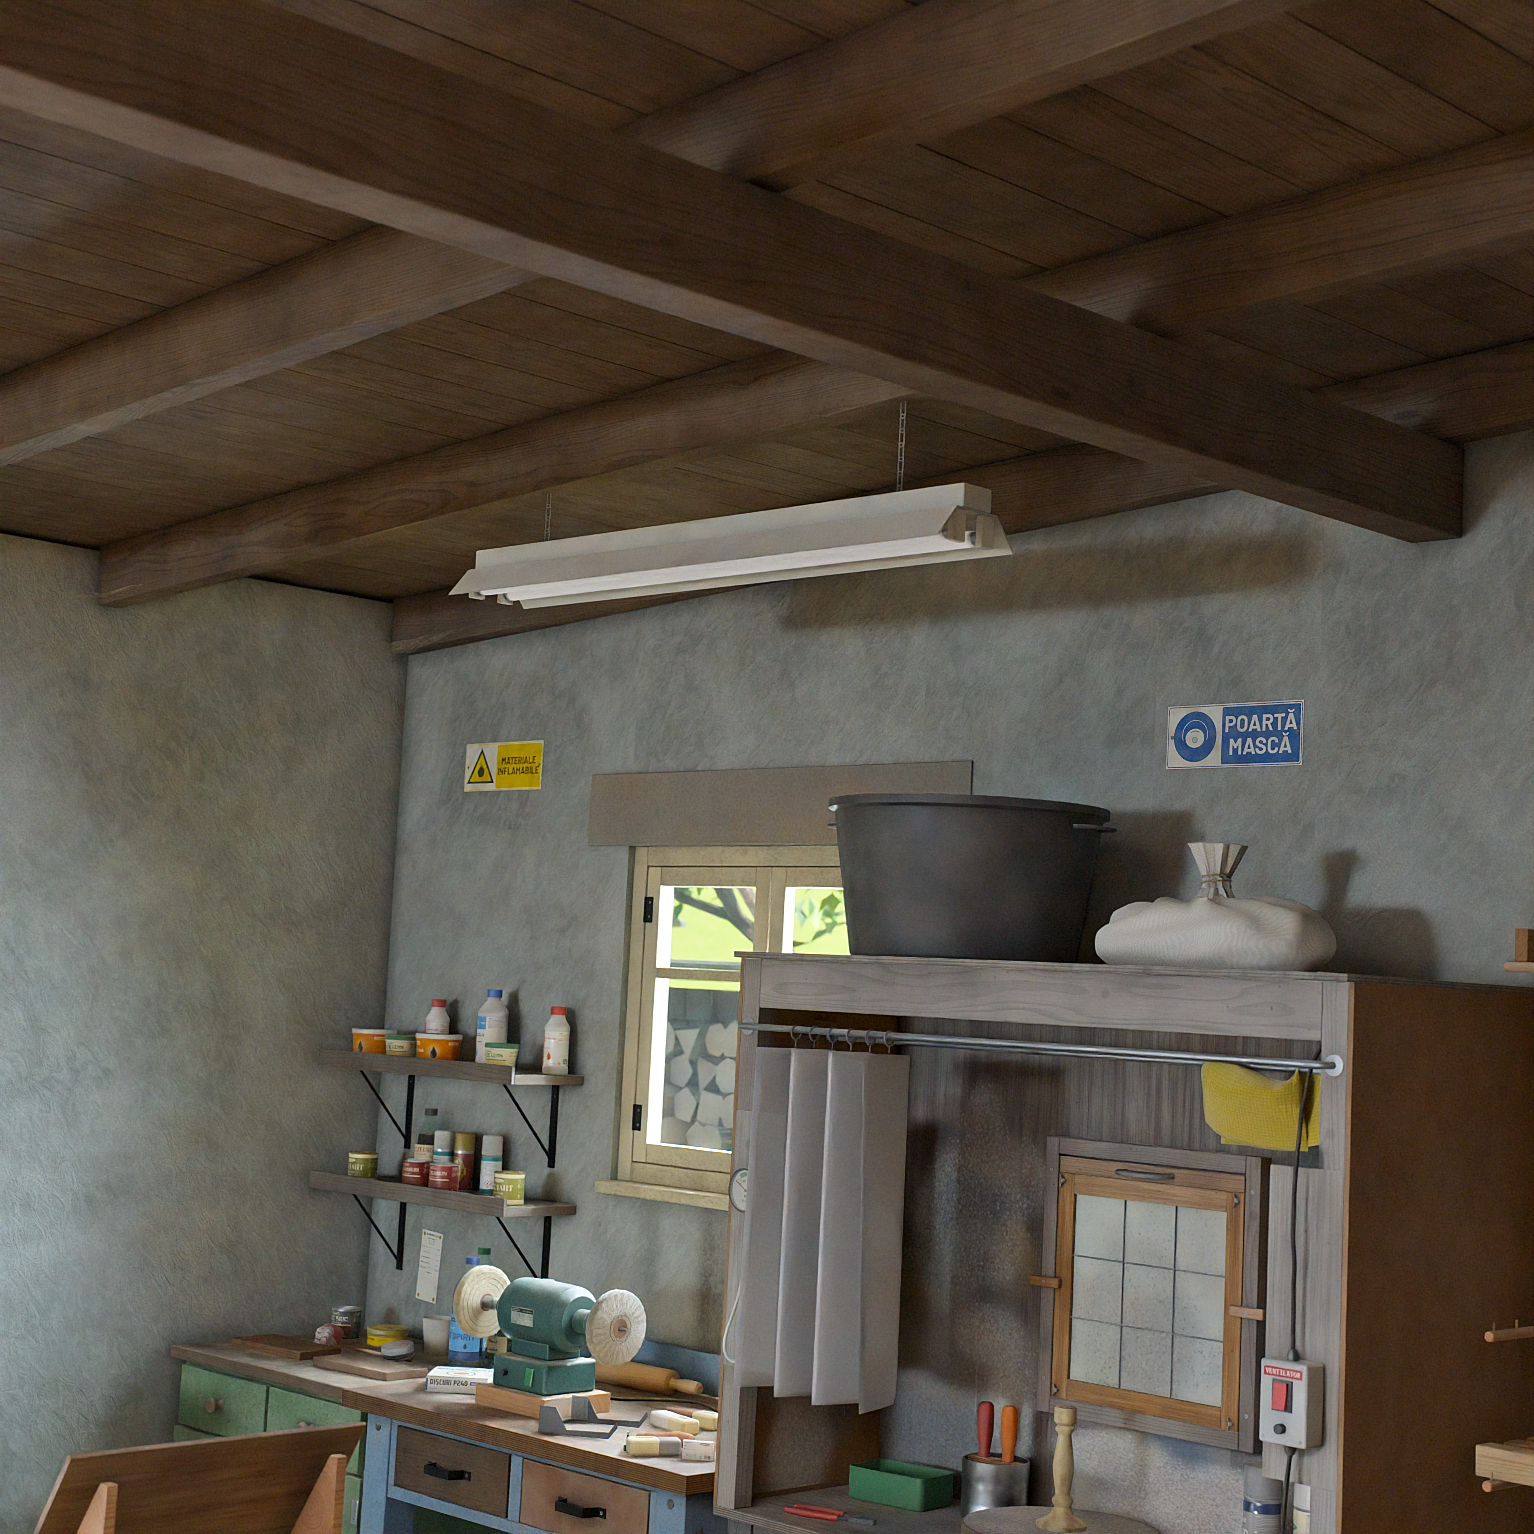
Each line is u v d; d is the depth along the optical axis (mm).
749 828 5501
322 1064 6176
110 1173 5811
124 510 5482
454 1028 6174
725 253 3069
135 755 5888
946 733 5129
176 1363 5922
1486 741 4264
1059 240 3742
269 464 5078
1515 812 4213
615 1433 4893
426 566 6038
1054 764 4921
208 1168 5997
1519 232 3304
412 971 6317
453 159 2771
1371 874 4395
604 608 5838
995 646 5059
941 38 2910
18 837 5669
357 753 6342
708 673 5654
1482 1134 3944
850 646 5347
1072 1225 4507
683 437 4430
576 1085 5830
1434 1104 3843
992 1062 4718
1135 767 4780
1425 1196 3816
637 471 4558
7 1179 5628
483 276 3489
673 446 4446
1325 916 4452
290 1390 5577
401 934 6365
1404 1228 3770
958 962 4209
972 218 3650
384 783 6399
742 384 4335
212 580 5534
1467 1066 3918
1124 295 3758
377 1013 6363
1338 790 4459
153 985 5905
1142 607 4807
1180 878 4681
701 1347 5451
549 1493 4830
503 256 2921
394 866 6414
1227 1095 4043
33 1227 5669
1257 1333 4217
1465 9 2958
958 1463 4680
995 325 3440
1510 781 4225
